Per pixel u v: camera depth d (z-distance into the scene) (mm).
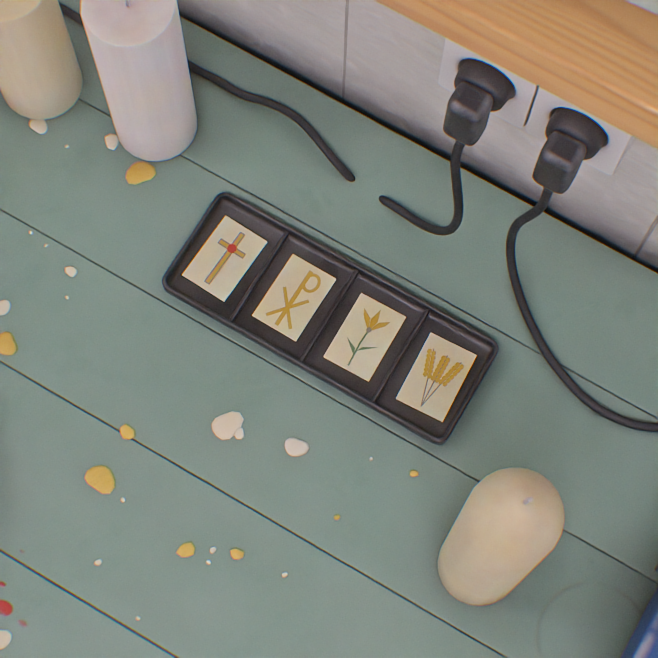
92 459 1038
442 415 1045
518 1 517
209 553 1021
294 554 1022
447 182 1101
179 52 981
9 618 1007
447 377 1052
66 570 1016
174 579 1016
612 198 1056
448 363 1056
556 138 883
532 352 1065
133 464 1038
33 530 1024
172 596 1012
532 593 1016
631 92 508
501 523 798
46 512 1027
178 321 1068
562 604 1014
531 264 1084
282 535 1025
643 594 1017
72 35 1131
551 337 1068
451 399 1048
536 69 524
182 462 1039
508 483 802
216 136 1109
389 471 1039
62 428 1044
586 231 1128
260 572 1018
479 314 1072
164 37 940
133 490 1033
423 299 1075
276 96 1119
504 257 1085
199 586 1014
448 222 1092
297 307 1066
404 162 1105
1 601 1009
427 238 1089
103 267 1080
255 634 1006
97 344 1062
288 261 1076
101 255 1081
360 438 1045
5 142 1106
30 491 1031
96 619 1007
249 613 1010
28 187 1096
